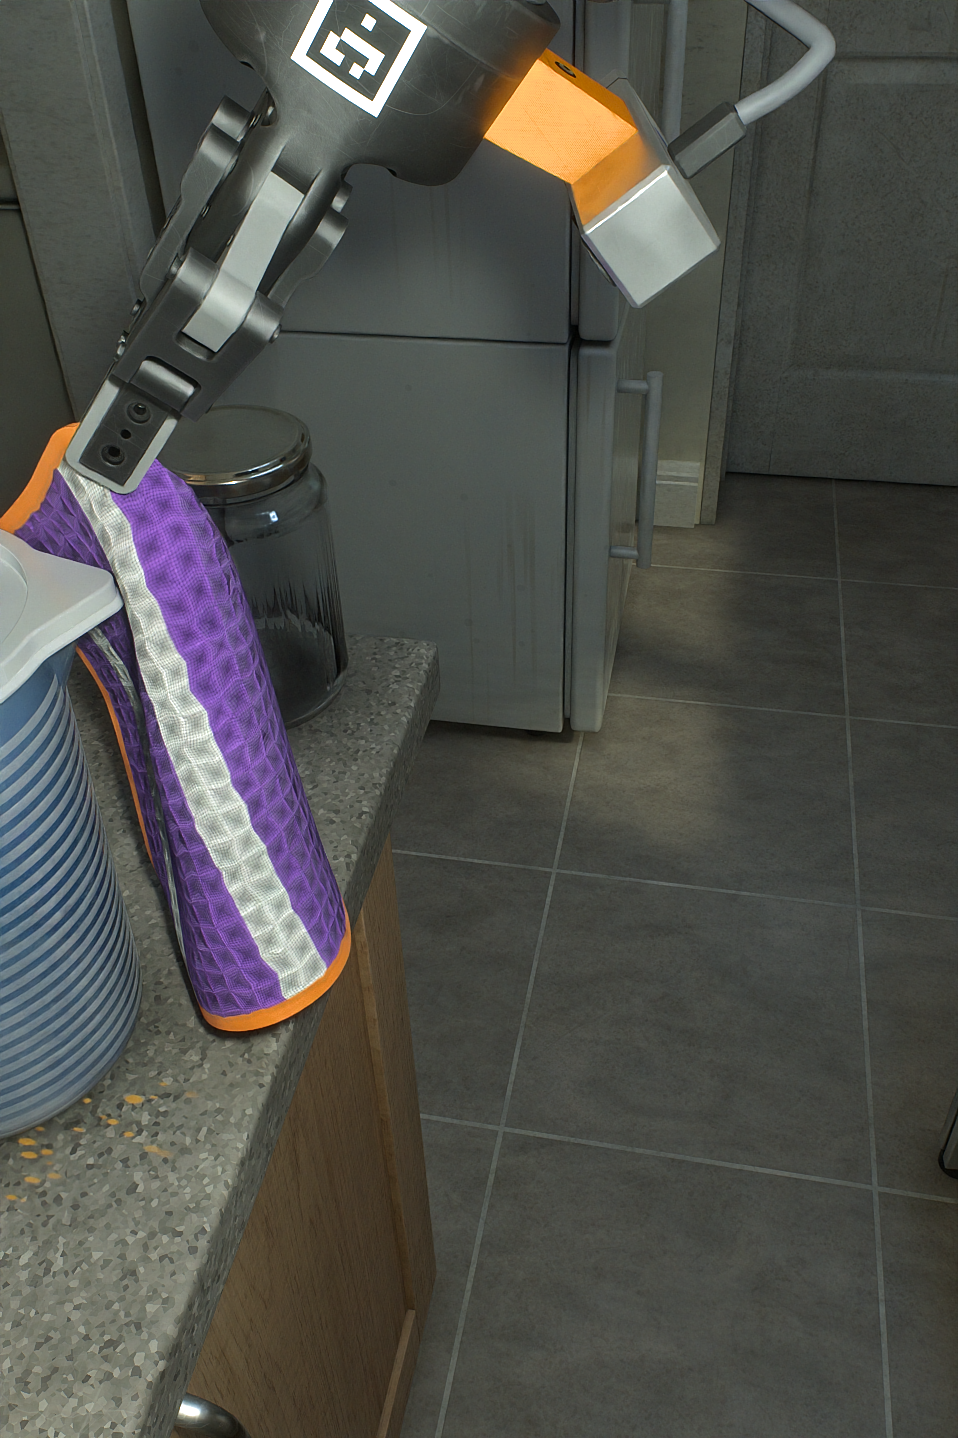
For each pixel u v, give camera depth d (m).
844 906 1.748
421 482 1.771
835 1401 1.232
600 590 1.827
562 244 1.521
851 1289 1.320
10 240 1.906
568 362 1.628
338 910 0.452
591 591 1.830
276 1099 0.496
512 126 0.298
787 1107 1.496
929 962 1.664
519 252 1.538
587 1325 1.299
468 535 1.812
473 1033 1.597
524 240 1.527
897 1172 1.425
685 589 2.407
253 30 0.266
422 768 2.012
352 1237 0.860
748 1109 1.496
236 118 0.313
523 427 1.686
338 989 0.758
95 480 0.359
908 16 2.164
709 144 0.295
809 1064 1.543
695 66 2.069
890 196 2.354
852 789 1.940
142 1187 0.451
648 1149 1.458
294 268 0.311
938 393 2.567
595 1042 1.580
